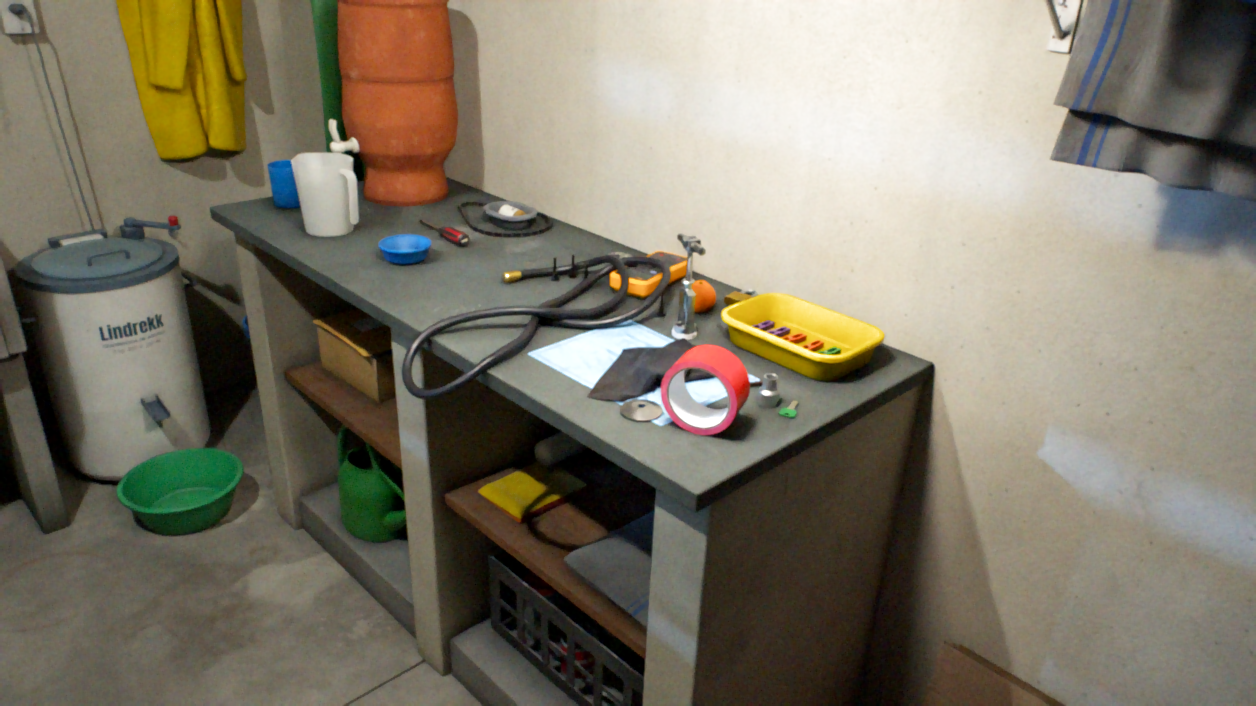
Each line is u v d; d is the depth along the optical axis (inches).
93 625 80.29
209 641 79.17
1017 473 56.13
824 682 64.72
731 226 67.16
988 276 53.88
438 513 69.66
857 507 58.31
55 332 90.11
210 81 101.19
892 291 58.88
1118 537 52.66
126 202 104.03
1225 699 50.85
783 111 61.02
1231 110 37.27
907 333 58.95
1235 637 49.52
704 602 48.58
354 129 79.74
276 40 109.52
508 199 86.14
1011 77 49.71
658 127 69.63
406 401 66.77
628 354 56.65
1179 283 46.58
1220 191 39.88
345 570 88.30
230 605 83.28
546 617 68.92
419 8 75.79
